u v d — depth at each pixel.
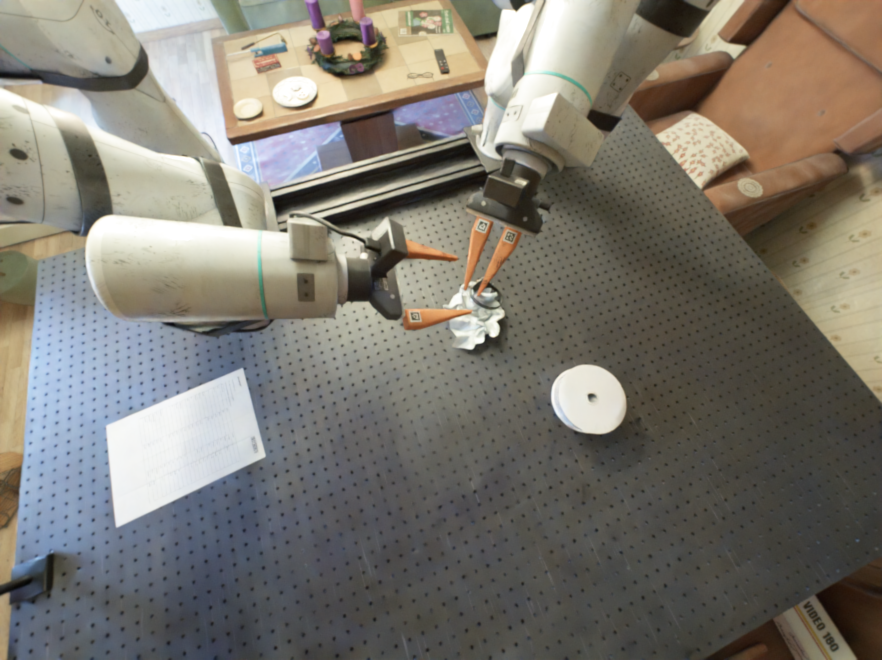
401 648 0.486
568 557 0.529
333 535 0.537
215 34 2.299
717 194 1.027
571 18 0.283
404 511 0.551
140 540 0.532
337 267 0.317
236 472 0.570
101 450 0.581
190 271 0.243
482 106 2.055
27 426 0.595
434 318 0.375
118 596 0.505
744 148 1.299
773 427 0.606
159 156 0.298
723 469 0.579
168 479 0.565
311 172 1.838
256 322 0.352
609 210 0.786
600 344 0.662
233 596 0.507
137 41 0.415
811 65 1.082
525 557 0.529
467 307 0.681
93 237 0.218
